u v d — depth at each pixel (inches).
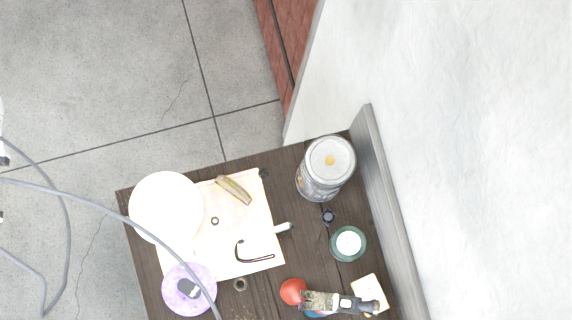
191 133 79.86
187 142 79.83
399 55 33.44
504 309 29.03
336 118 49.82
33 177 79.76
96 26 80.22
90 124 79.91
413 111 33.58
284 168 44.87
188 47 80.13
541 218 23.81
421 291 39.91
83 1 80.30
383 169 40.10
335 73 46.66
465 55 26.30
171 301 44.27
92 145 79.85
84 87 80.03
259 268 44.65
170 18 80.22
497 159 25.95
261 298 44.65
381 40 35.49
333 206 44.79
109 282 79.41
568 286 23.21
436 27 28.27
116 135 79.87
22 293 79.40
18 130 79.91
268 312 44.62
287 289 42.55
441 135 30.83
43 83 80.05
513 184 25.20
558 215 22.63
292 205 44.80
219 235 44.68
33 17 80.27
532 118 22.63
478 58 25.30
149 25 80.21
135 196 42.42
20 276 79.46
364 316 44.60
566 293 23.47
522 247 25.83
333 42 45.03
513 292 27.69
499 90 24.36
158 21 80.22
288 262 44.70
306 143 44.91
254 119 79.88
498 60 23.86
